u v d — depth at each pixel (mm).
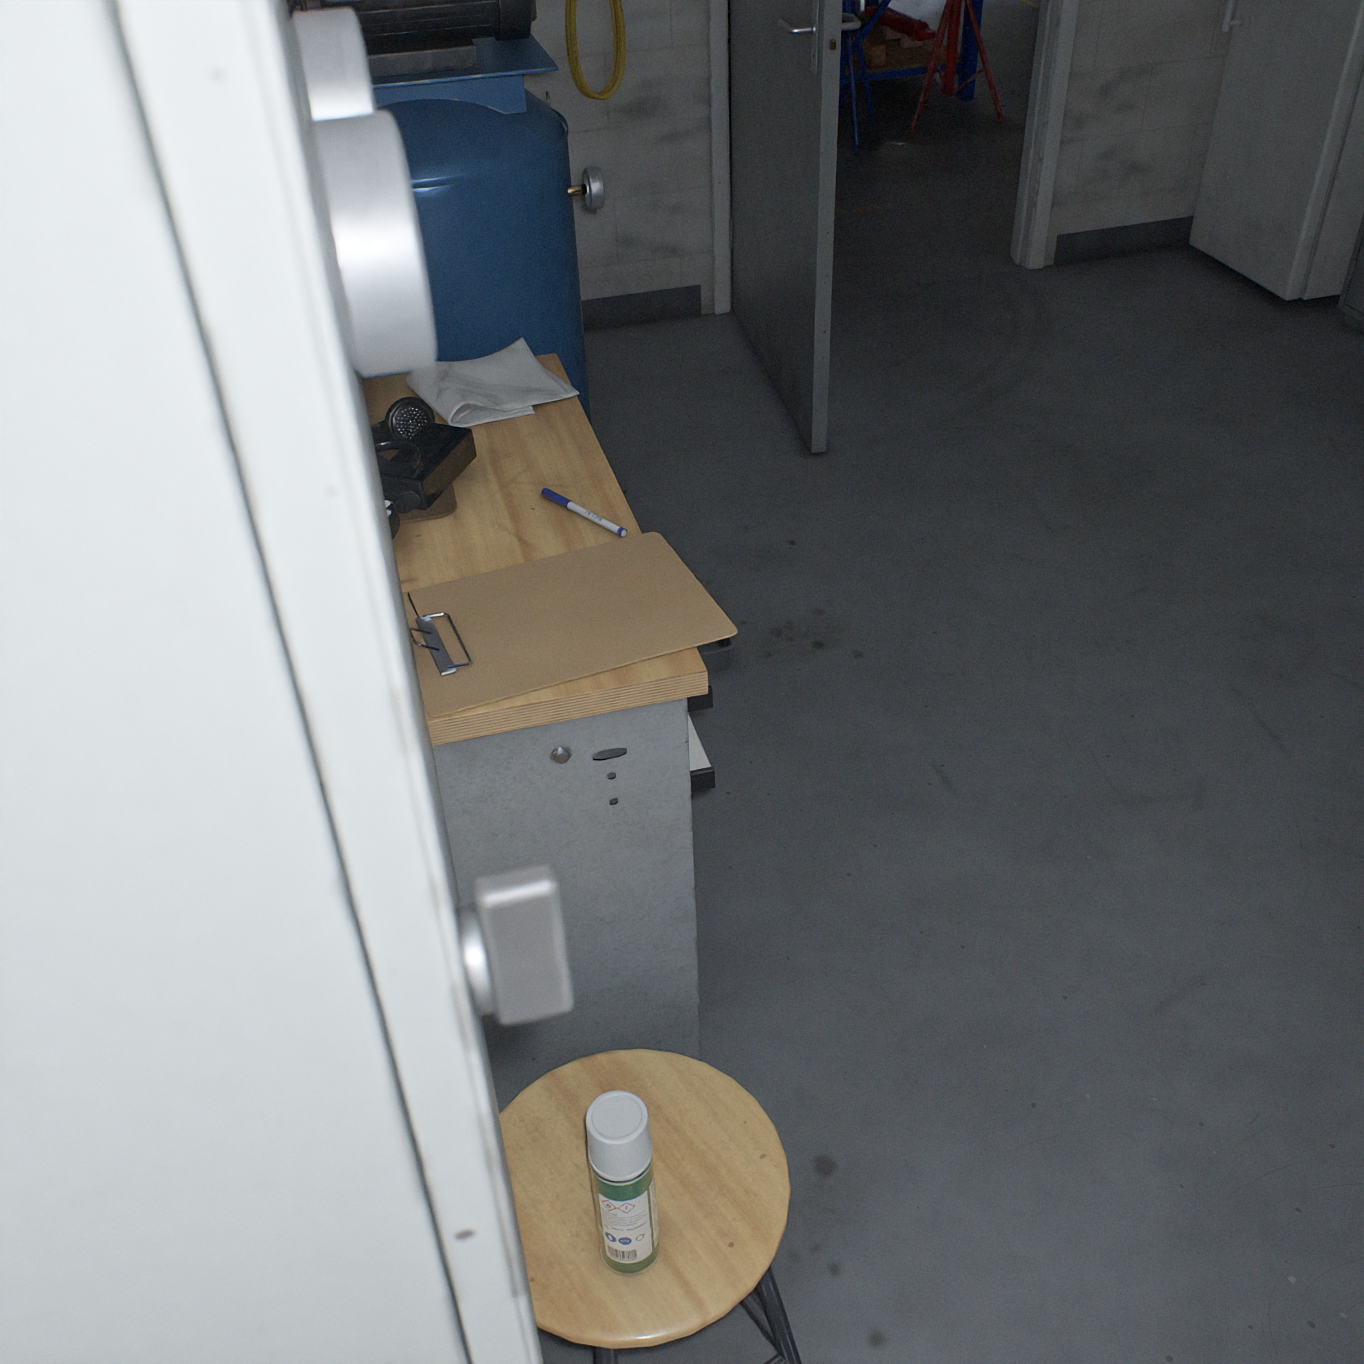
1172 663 2792
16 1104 313
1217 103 4303
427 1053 339
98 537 238
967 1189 1862
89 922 287
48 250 209
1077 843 2386
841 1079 2011
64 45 194
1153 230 4615
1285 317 4160
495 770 1366
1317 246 4072
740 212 4071
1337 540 3141
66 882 280
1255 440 3543
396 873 301
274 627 259
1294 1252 1776
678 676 1342
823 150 3105
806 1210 1845
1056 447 3558
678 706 1378
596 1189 1190
